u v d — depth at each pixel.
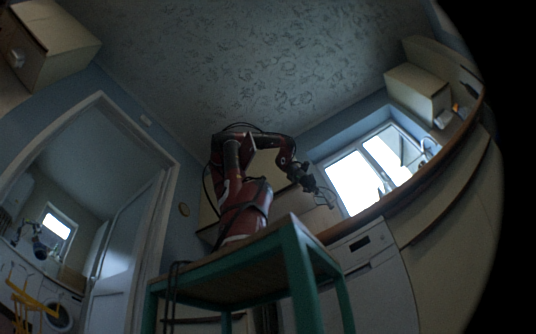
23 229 1.594
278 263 0.347
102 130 1.894
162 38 1.297
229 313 0.557
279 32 1.258
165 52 1.398
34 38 0.404
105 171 2.295
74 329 1.243
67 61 0.797
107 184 2.450
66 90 0.957
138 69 1.483
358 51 1.227
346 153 1.644
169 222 1.380
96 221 2.922
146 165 2.255
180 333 0.709
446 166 0.300
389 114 1.371
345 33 1.124
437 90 0.537
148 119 1.701
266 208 0.559
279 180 1.353
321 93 1.641
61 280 1.504
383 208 0.498
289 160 1.087
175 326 0.754
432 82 0.603
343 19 1.011
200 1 1.060
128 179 2.396
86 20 0.971
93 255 2.202
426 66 0.634
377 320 0.295
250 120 1.896
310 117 1.839
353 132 1.582
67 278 1.589
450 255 0.189
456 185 0.247
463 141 0.213
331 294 0.463
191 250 1.423
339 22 1.052
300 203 1.318
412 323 0.187
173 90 1.666
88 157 2.128
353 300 0.398
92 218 2.874
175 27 1.233
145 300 0.408
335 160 1.706
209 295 0.485
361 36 1.088
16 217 1.529
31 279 1.118
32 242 1.652
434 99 0.589
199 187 1.981
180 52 1.411
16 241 1.263
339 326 0.371
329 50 1.304
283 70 1.520
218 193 0.905
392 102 1.250
